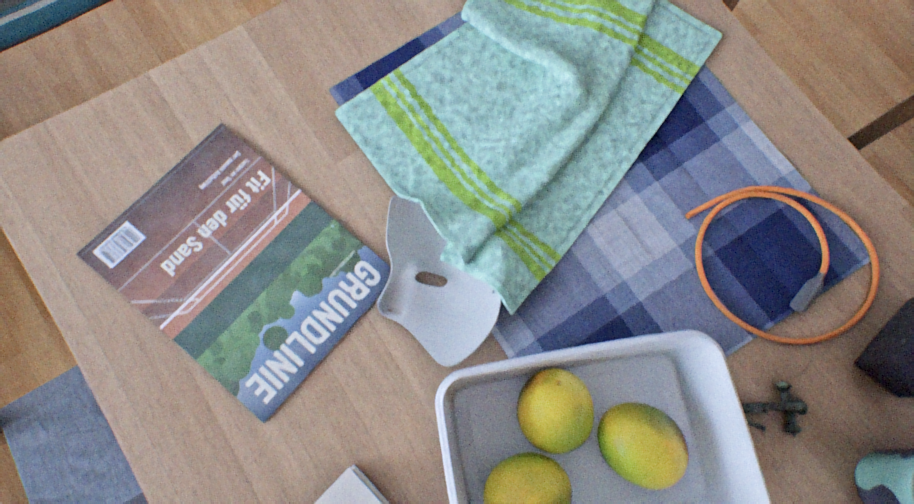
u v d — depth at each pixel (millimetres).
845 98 1553
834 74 1569
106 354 649
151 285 662
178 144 707
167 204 684
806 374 648
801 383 646
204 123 714
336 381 642
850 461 628
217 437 628
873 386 646
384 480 619
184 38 1586
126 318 658
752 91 728
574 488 614
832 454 629
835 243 682
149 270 666
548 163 684
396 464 622
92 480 902
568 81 698
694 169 702
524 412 572
